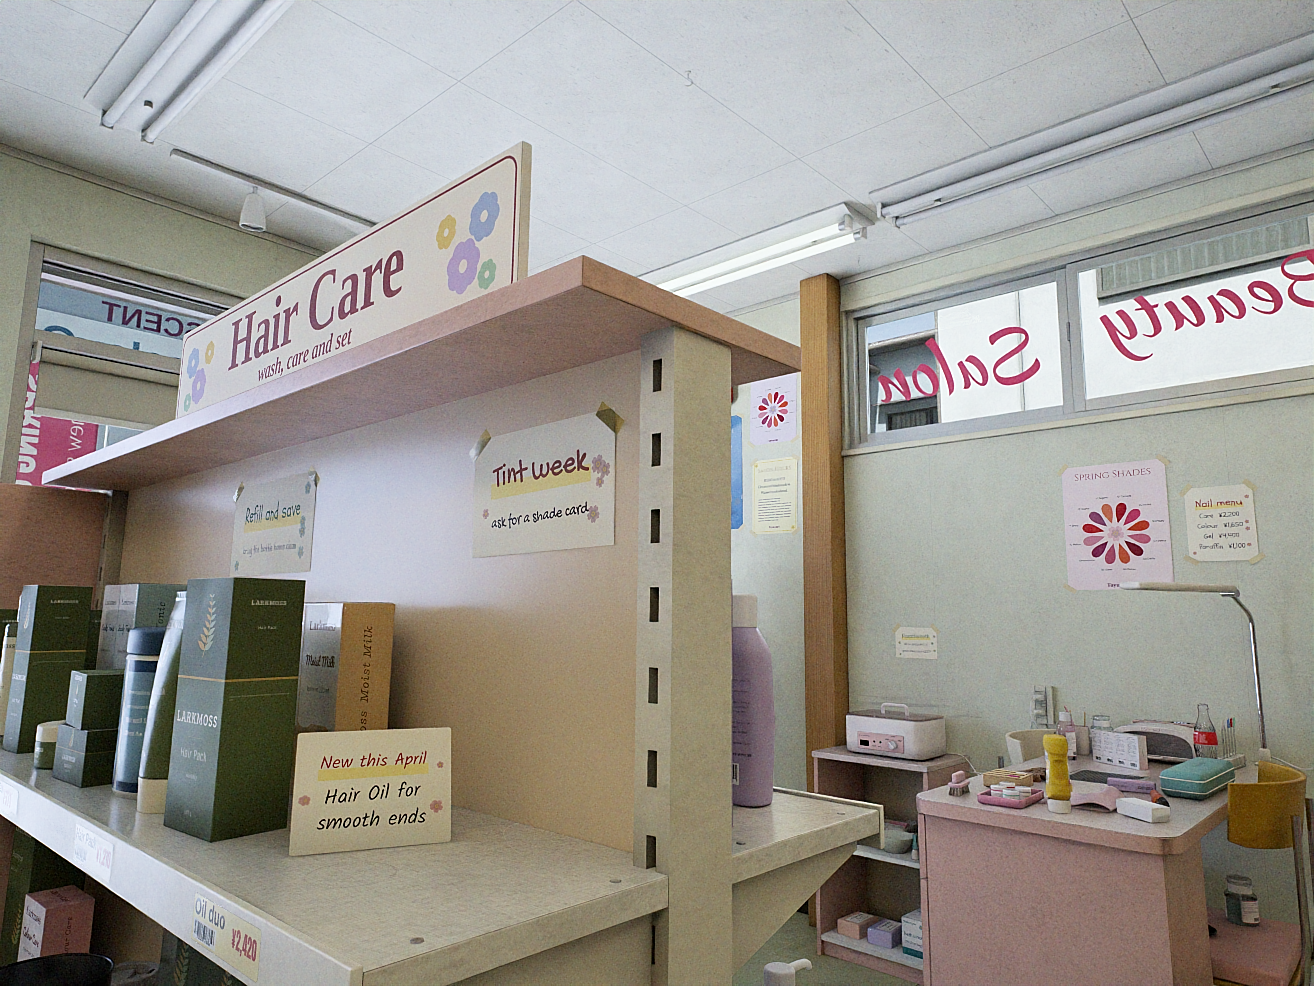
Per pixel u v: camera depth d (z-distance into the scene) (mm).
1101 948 1589
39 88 2329
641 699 541
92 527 1351
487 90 2300
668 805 516
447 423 769
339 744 578
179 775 613
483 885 488
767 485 3669
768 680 716
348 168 2711
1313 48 2068
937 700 3056
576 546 632
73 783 761
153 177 2789
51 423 4124
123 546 1347
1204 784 1855
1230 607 2503
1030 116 2391
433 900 461
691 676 541
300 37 2103
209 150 2621
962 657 3013
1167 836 1538
